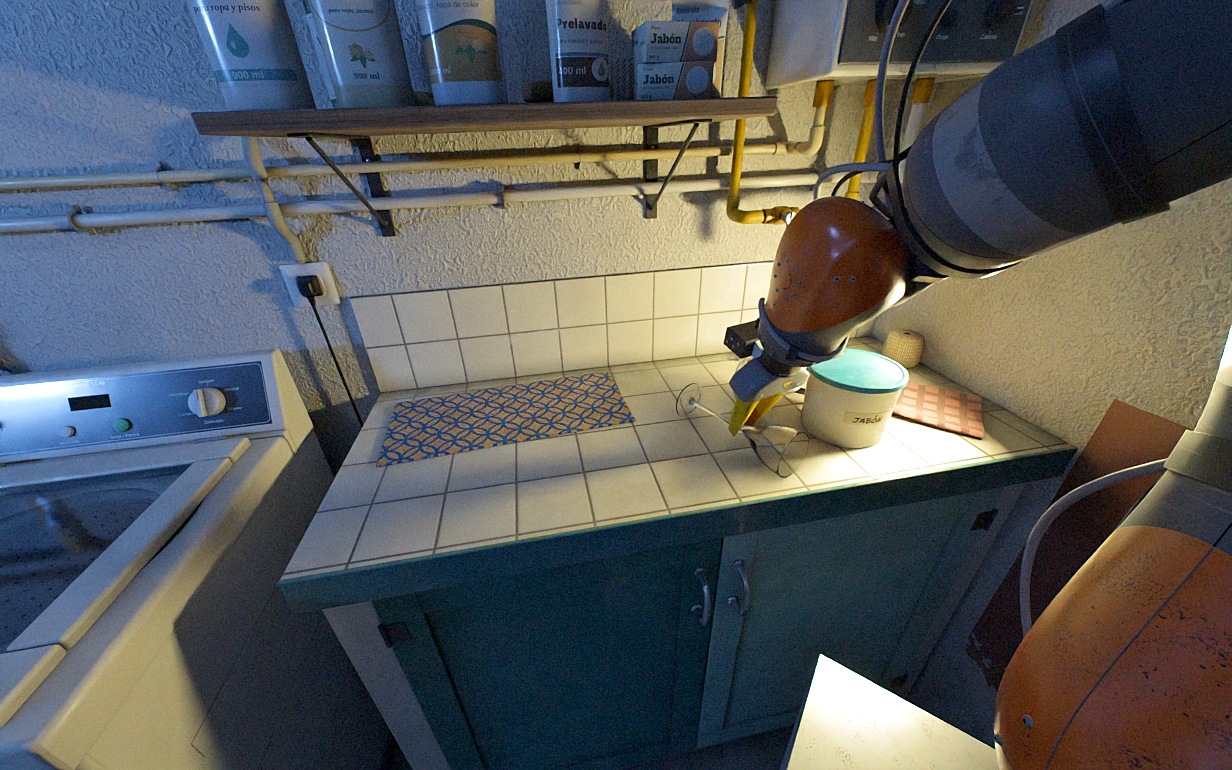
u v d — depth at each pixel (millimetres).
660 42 555
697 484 686
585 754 970
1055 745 218
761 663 922
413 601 634
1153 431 639
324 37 507
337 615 647
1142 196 260
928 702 1116
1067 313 725
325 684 851
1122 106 239
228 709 610
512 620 707
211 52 491
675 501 655
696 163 884
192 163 737
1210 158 243
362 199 716
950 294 924
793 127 885
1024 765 232
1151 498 231
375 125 516
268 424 817
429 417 876
